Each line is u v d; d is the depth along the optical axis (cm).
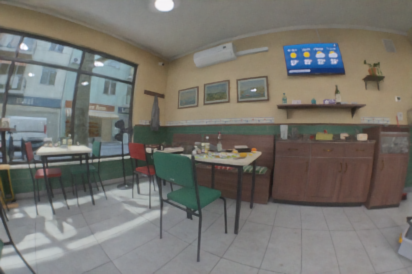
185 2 151.5
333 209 125.3
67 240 59.5
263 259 77.3
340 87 157.8
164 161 93.0
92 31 155.2
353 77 144.6
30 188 83.9
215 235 112.0
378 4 61.8
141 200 171.1
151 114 292.4
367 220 80.7
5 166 47.2
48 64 108.0
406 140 72.9
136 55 248.8
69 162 147.6
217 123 261.5
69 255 46.9
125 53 225.5
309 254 70.9
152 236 102.0
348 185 120.4
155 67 297.9
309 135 183.0
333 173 132.3
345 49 145.8
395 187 77.6
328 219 109.2
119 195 173.7
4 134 53.9
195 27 213.5
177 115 311.6
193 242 100.8
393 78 102.6
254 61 226.7
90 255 57.4
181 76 308.9
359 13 98.1
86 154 129.3
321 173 140.3
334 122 165.2
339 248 64.7
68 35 120.0
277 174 167.7
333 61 153.7
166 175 94.5
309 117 185.1
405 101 92.5
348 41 140.4
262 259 77.5
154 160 99.9
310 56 171.9
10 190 52.8
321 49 161.4
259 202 174.7
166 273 63.4
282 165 165.7
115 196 167.9
